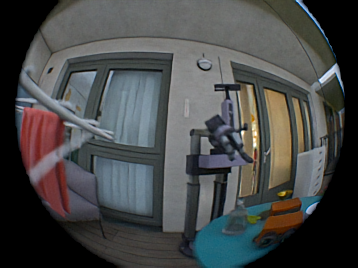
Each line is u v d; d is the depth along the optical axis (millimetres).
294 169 1643
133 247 611
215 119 530
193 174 971
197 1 1214
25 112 164
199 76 1726
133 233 900
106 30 1595
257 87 2034
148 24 1615
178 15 1468
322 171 899
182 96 1607
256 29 1463
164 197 1227
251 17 1278
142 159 1488
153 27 1680
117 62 1850
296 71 2058
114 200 1408
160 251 631
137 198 1503
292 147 1818
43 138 165
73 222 560
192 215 883
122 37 1815
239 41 1802
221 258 122
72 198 576
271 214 231
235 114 1623
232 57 1940
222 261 108
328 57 1007
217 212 933
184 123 1509
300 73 2061
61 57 1604
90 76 2446
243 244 162
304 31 983
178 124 1498
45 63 1465
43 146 159
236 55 1974
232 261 96
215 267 88
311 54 1351
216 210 947
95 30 1528
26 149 130
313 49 1196
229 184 1342
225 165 865
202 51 1886
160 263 423
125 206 1439
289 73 2157
